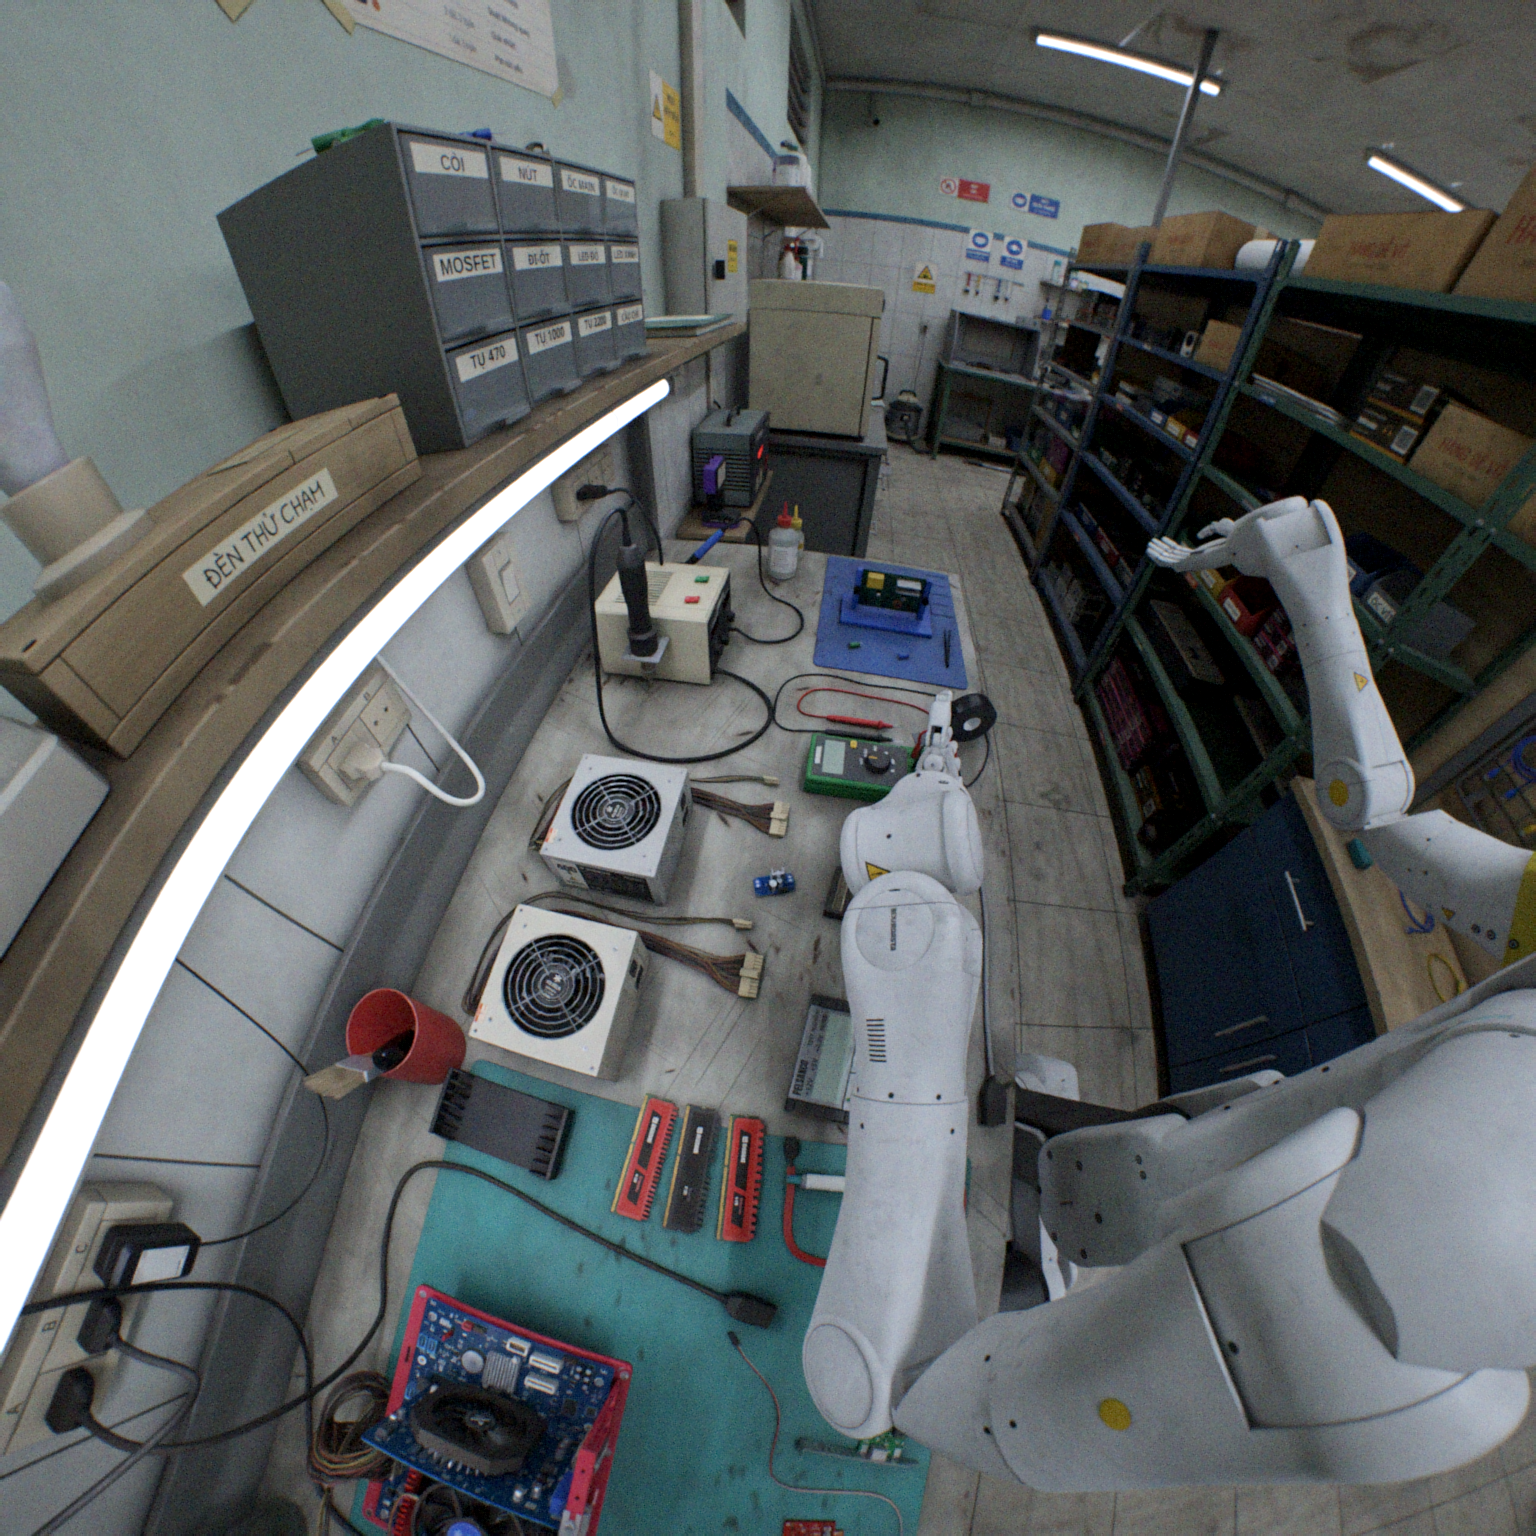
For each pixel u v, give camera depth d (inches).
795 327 53.36
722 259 34.81
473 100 9.93
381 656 16.41
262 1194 10.88
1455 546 16.08
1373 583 24.42
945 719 17.89
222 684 5.28
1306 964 28.99
